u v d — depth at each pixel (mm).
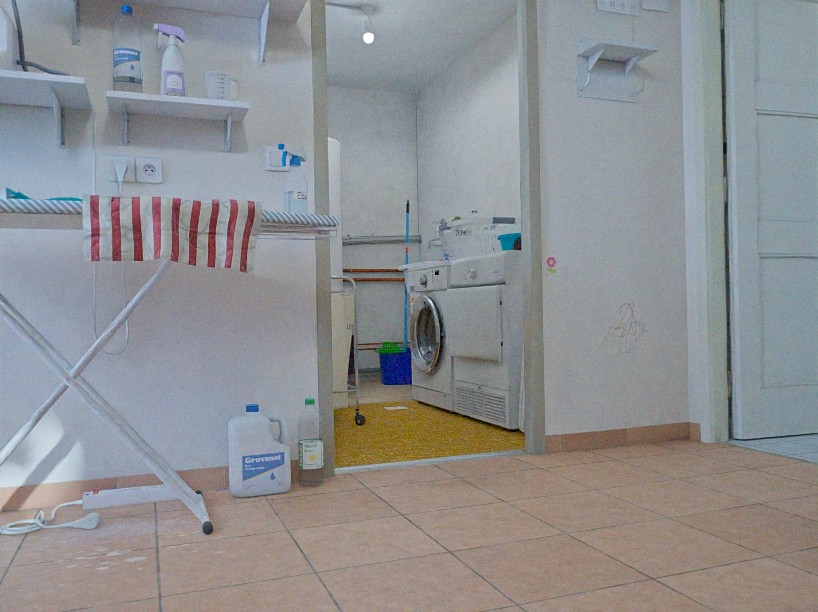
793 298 3060
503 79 4561
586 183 2876
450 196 5380
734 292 2985
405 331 5529
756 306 2988
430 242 5226
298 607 1386
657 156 3007
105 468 2220
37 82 1938
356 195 5816
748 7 2986
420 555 1665
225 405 2354
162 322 2285
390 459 2719
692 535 1771
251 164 2391
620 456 2714
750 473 2402
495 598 1410
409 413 3913
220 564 1632
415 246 6001
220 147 2355
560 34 2837
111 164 2225
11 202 1699
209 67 2344
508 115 4508
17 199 1711
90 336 2208
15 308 1942
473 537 1789
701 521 1883
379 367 5876
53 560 1681
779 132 3043
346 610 1368
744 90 2977
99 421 2215
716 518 1907
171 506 2133
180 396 2303
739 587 1441
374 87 5818
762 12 3021
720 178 2959
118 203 1772
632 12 2959
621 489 2227
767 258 3020
